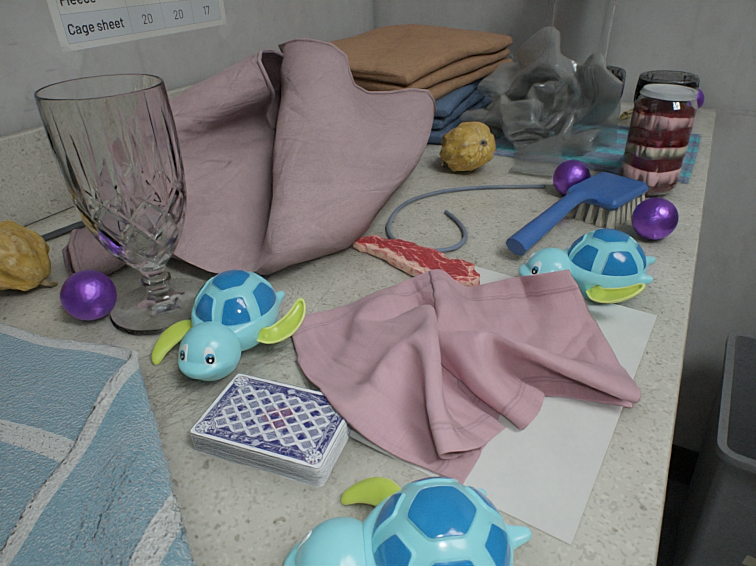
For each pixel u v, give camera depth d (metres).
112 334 0.448
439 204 0.652
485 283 0.496
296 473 0.314
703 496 0.943
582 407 0.360
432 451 0.330
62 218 0.651
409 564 0.224
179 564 0.255
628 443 0.334
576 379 0.348
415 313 0.389
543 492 0.306
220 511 0.303
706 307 1.146
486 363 0.354
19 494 0.312
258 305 0.401
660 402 0.363
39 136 0.623
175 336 0.417
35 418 0.363
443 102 0.825
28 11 0.600
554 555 0.275
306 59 0.639
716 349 1.178
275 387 0.363
